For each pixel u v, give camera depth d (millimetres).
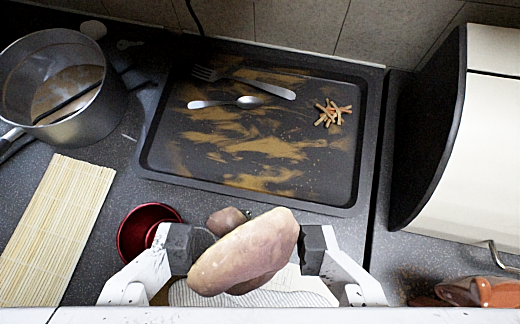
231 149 505
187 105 535
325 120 514
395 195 457
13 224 474
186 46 558
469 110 338
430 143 377
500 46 354
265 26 537
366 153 482
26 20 611
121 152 511
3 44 508
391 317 92
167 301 432
